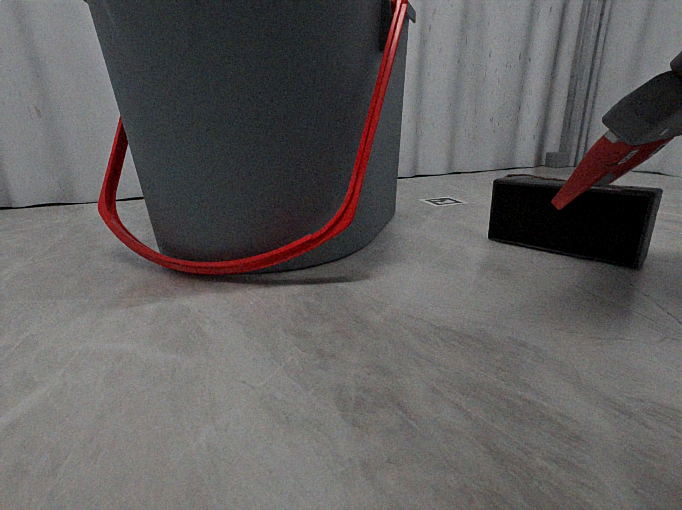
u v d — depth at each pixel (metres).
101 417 0.194
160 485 0.157
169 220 0.367
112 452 0.173
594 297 0.299
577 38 0.916
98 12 0.318
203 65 0.296
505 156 0.983
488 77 0.911
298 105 0.319
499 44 0.888
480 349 0.238
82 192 0.733
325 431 0.180
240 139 0.317
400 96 0.504
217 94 0.303
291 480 0.156
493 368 0.220
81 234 0.524
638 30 0.855
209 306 0.306
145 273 0.379
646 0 0.834
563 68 0.961
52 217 0.628
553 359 0.226
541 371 0.216
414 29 0.817
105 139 0.726
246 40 0.291
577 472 0.156
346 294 0.318
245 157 0.323
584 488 0.150
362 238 0.420
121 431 0.185
